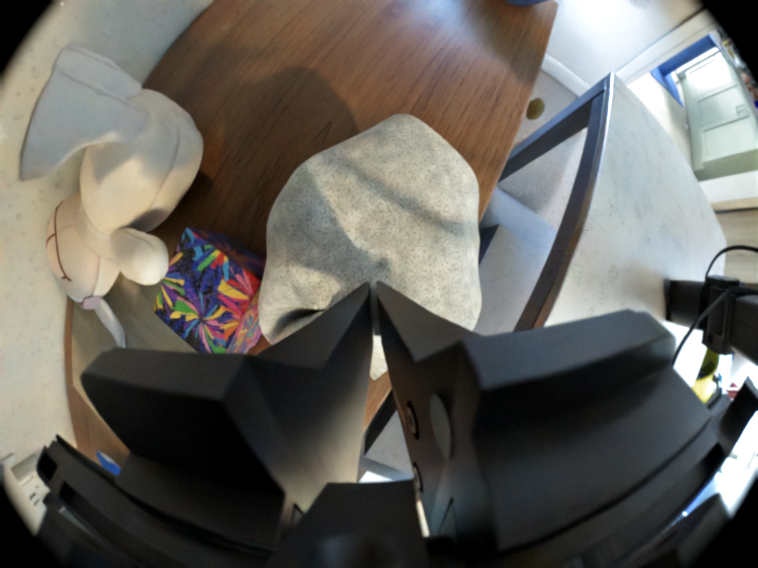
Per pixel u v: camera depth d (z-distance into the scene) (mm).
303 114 204
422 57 201
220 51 198
